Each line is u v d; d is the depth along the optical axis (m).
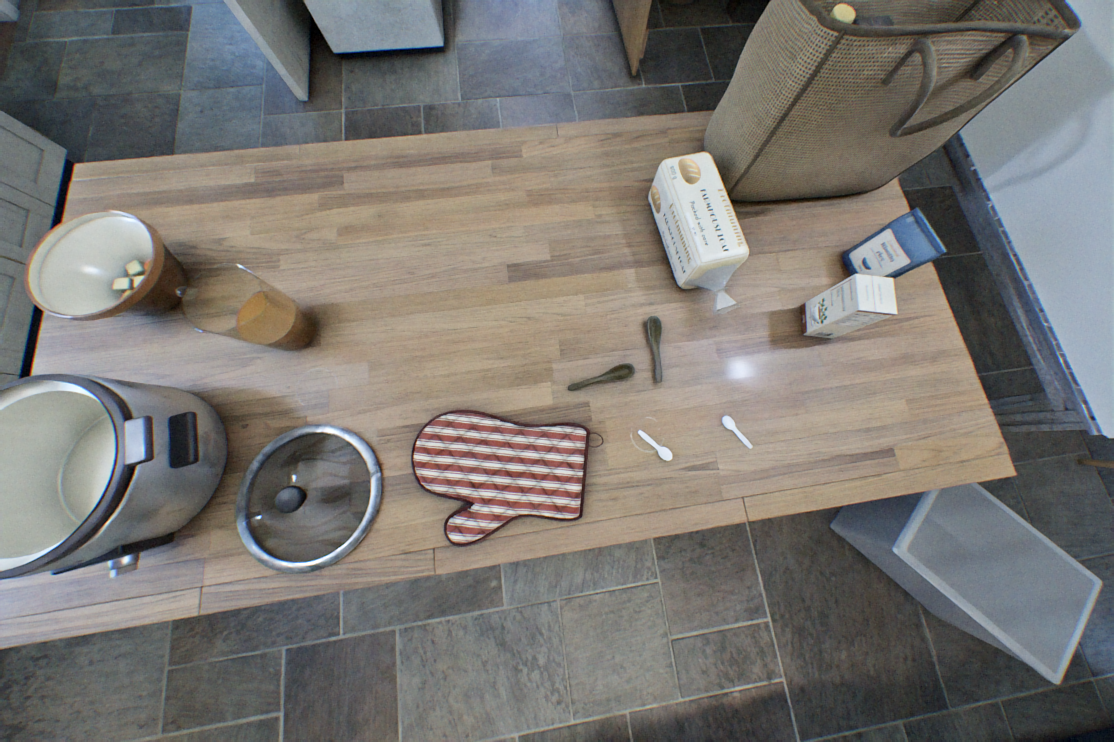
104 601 0.562
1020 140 0.757
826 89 0.518
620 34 2.085
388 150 0.775
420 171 0.766
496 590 1.392
